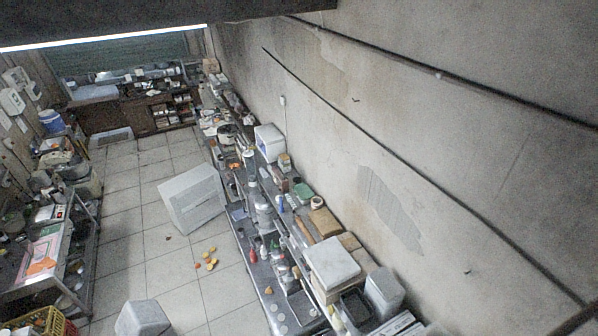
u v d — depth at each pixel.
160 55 6.311
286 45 2.152
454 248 1.214
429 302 1.485
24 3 0.961
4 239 3.012
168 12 1.150
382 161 1.494
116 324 2.522
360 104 1.521
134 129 6.256
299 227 2.252
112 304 3.381
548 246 0.863
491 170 0.958
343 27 1.457
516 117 0.838
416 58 1.101
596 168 0.705
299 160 2.649
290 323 2.331
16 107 4.168
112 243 4.100
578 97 0.696
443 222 1.227
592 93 0.671
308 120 2.196
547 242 0.863
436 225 1.271
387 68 1.259
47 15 1.001
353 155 1.742
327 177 2.189
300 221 2.207
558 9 0.682
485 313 1.165
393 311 1.637
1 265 2.854
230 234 4.168
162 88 6.206
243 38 3.124
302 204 2.447
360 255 1.899
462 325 1.310
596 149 0.695
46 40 1.034
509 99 0.821
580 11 0.649
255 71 3.082
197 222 4.244
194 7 1.180
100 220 4.464
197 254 3.908
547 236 0.858
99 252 3.982
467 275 1.193
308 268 2.259
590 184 0.726
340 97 1.678
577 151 0.730
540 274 0.911
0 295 2.615
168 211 4.178
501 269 1.036
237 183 3.255
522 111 0.818
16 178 3.886
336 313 1.877
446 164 1.121
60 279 2.863
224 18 1.251
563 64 0.704
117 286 3.563
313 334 2.444
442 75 0.994
